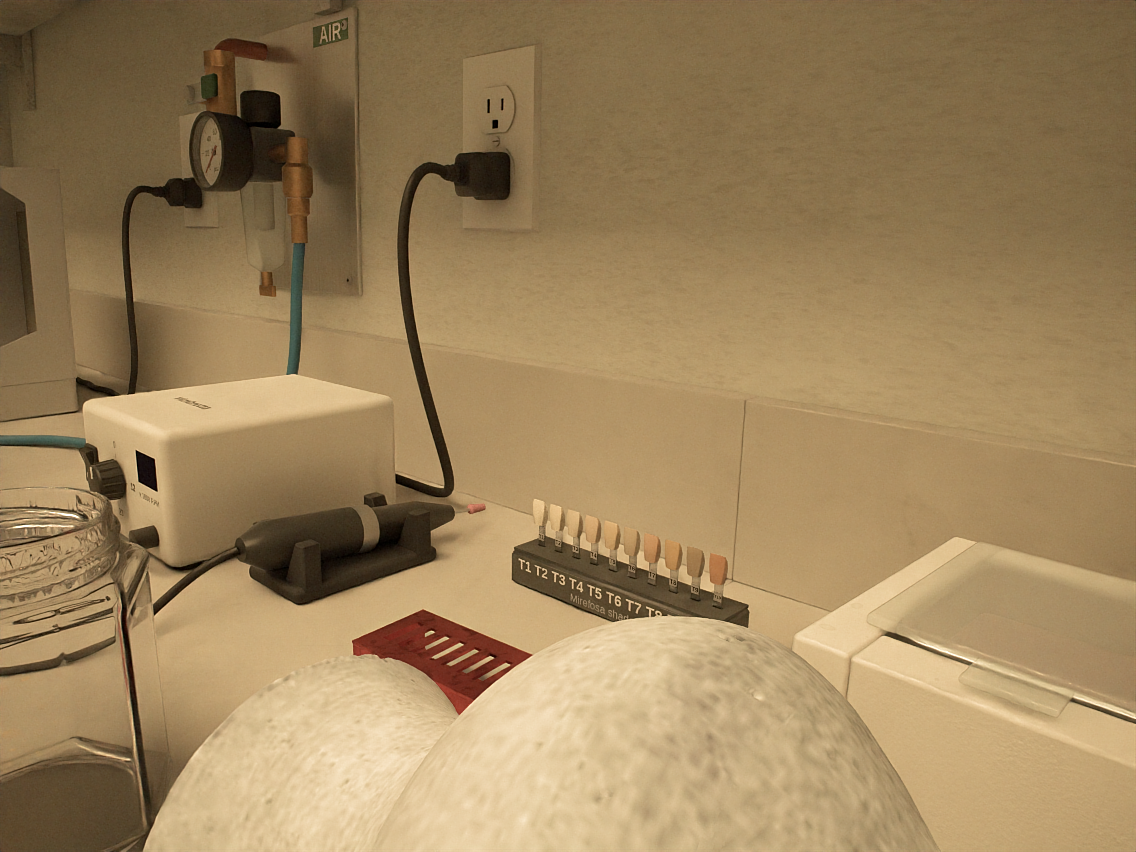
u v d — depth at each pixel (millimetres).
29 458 652
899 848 113
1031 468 341
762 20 410
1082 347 337
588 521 412
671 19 444
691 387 461
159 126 878
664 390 462
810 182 407
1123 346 327
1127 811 176
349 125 643
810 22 394
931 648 226
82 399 883
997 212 352
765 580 436
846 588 406
